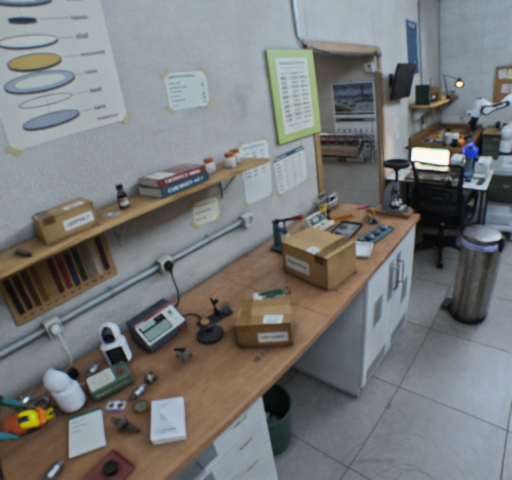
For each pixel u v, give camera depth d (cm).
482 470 125.1
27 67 86.2
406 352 200.5
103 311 121.5
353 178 314.8
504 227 294.3
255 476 106.2
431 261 290.6
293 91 176.3
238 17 140.5
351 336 162.4
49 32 88.1
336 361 177.7
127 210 105.2
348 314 158.1
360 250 156.7
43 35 87.1
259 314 109.7
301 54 175.7
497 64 353.0
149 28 111.7
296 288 137.8
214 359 107.4
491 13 336.6
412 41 310.4
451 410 154.8
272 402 166.4
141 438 81.8
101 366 110.3
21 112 88.0
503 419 143.0
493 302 222.4
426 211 281.6
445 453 135.3
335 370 181.3
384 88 269.9
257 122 163.0
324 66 284.6
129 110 114.1
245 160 146.4
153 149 124.7
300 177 197.8
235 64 145.3
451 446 137.6
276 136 175.4
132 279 126.4
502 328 197.4
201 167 120.1
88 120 103.9
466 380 169.2
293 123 181.2
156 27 113.5
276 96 167.1
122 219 99.9
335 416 169.3
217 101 142.4
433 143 318.0
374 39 243.5
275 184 182.0
